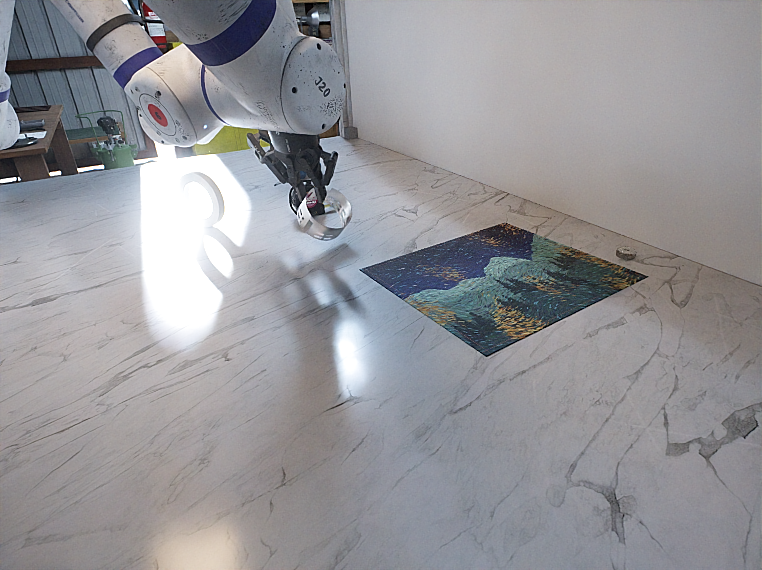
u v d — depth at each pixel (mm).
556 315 667
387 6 1392
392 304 713
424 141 1402
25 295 786
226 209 1124
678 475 431
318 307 714
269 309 715
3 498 438
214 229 1013
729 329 623
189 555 383
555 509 406
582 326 643
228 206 1143
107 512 421
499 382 550
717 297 693
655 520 393
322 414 517
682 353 583
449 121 1275
